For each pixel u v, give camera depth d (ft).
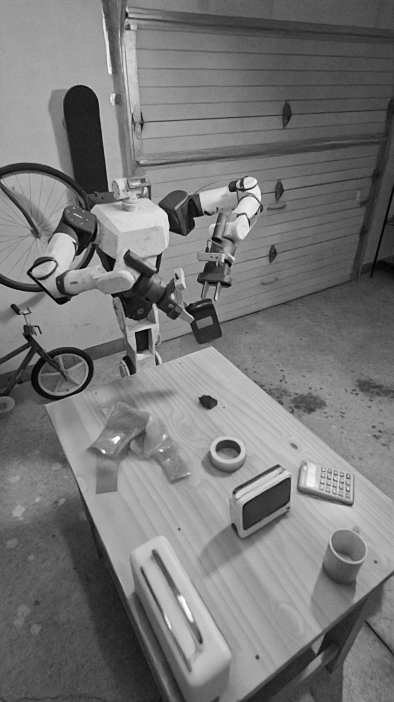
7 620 5.193
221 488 3.564
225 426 4.210
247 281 11.345
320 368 9.754
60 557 5.883
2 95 6.609
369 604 3.838
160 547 2.592
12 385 7.952
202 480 3.637
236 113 8.742
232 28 7.840
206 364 5.147
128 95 7.321
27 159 7.234
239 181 4.967
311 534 3.194
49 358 8.031
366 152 11.405
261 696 4.532
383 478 7.025
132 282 3.648
